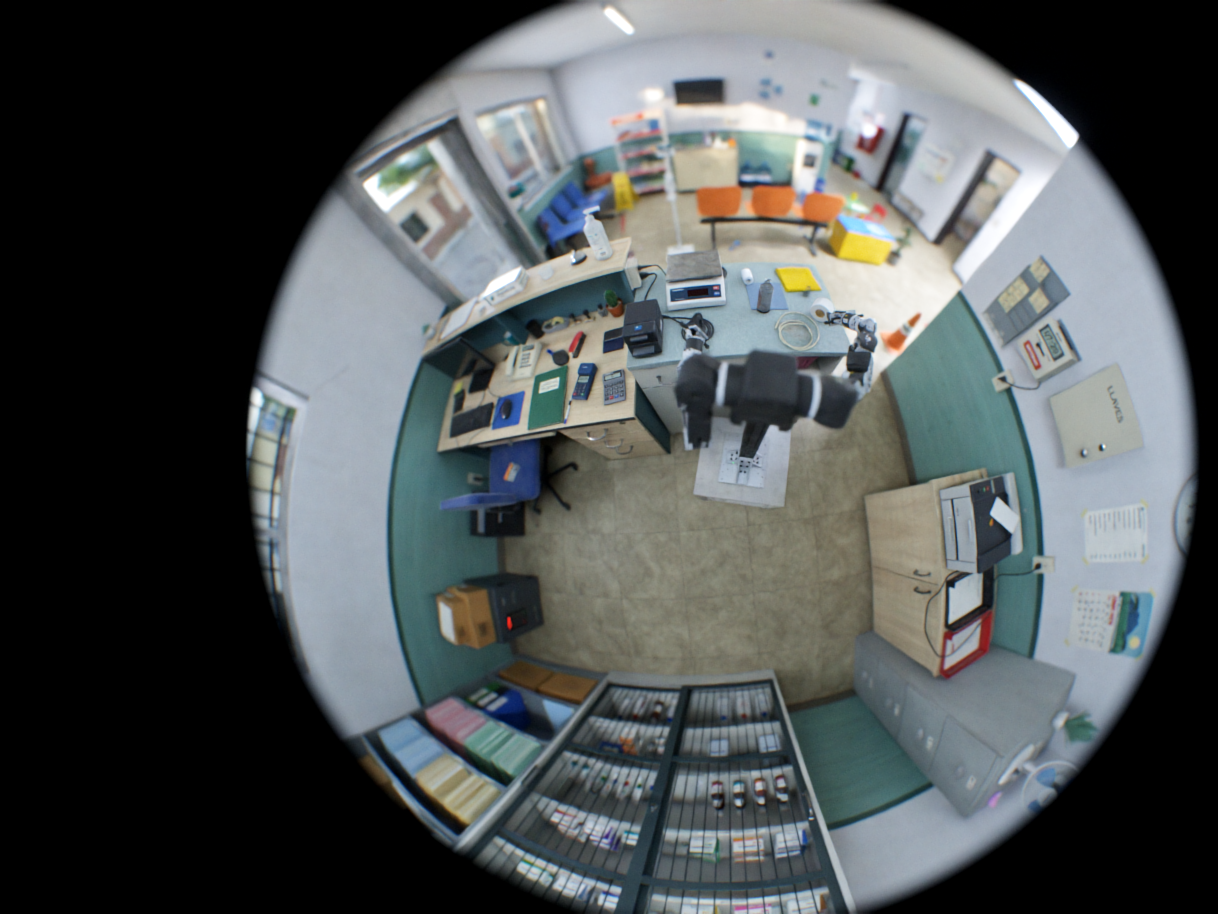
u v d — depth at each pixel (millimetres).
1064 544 394
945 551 813
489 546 1360
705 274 834
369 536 423
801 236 2371
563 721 816
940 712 457
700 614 1443
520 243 1497
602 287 984
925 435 1411
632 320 757
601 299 1057
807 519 1586
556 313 1060
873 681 1008
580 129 1395
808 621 1415
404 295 547
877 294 2117
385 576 462
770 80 945
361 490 415
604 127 1495
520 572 1483
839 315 751
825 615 1421
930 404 1325
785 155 2282
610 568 1515
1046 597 422
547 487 1650
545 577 1483
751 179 2631
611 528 1582
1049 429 504
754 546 1551
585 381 980
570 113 1072
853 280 2161
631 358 864
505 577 1296
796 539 1556
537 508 1552
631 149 1885
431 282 694
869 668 1086
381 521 519
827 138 1815
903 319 2036
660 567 1521
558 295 951
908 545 1061
